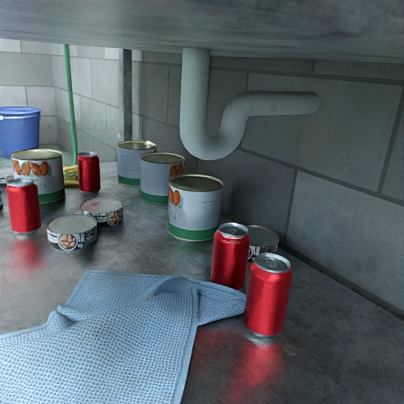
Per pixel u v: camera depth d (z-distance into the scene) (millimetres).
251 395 468
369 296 722
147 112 1392
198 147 505
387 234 671
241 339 562
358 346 564
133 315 543
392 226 661
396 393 485
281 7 150
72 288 658
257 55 567
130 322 536
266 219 934
